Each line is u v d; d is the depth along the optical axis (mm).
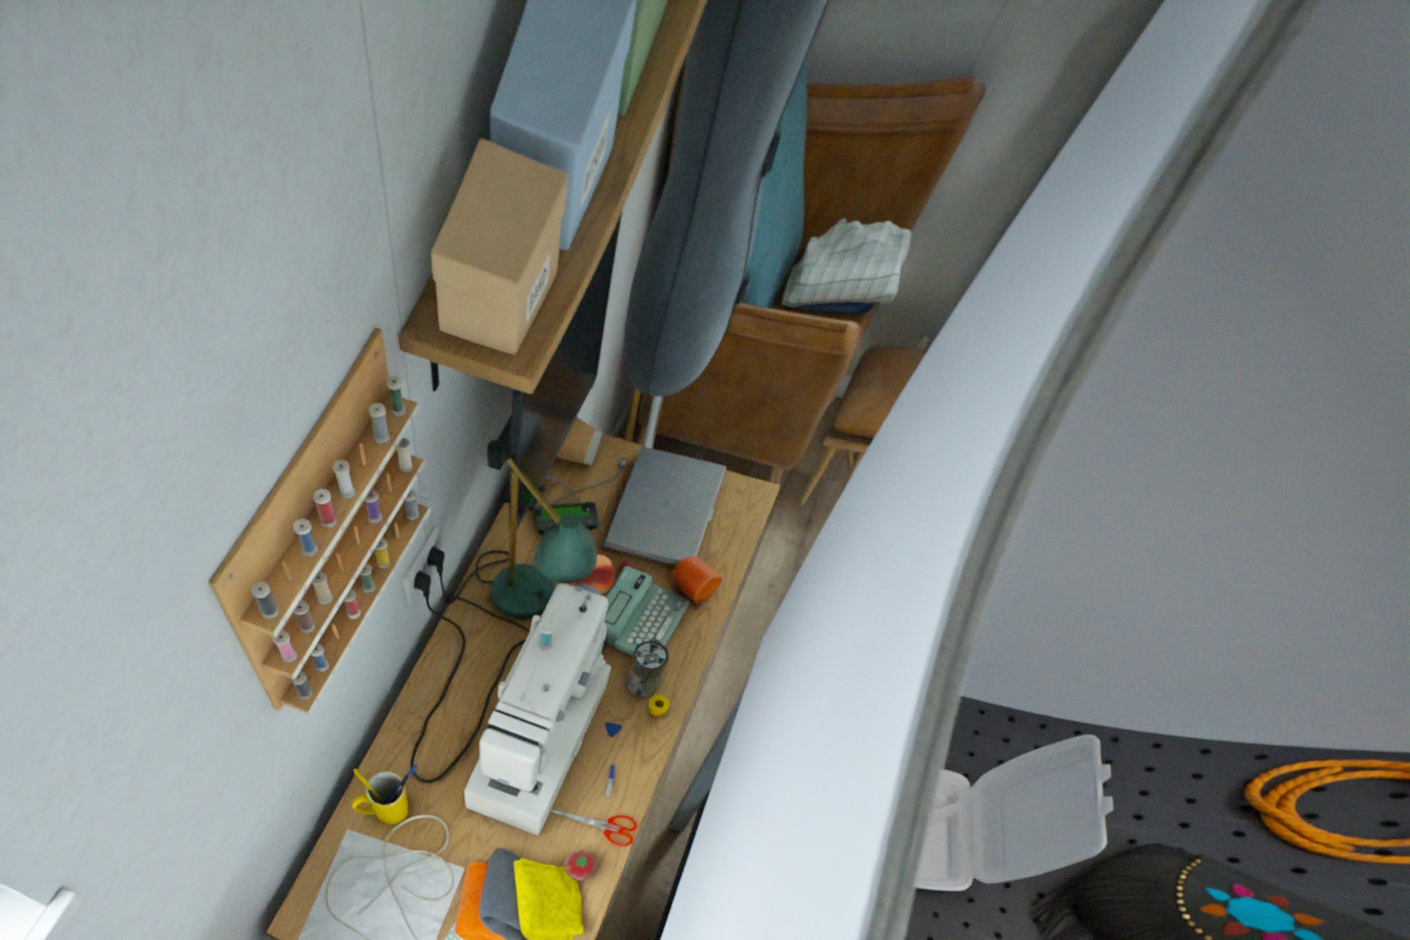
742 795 1035
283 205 893
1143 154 650
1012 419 566
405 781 1446
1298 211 949
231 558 975
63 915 918
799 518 2774
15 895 922
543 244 1116
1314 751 1428
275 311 915
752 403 2415
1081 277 607
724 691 2525
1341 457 1090
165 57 756
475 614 1734
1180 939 1277
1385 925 1328
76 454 729
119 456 772
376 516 1217
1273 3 629
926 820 461
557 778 1486
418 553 1556
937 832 1388
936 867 1364
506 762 1310
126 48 727
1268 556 1178
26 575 722
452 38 1140
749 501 1836
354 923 1478
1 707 749
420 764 1601
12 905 918
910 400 981
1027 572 1235
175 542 884
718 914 882
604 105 1186
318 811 1586
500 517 1832
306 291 956
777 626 1368
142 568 851
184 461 852
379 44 1003
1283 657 1296
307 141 913
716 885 970
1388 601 1222
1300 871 1363
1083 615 1277
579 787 1576
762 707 1166
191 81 778
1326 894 1344
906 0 2404
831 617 883
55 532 734
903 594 618
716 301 1733
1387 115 917
